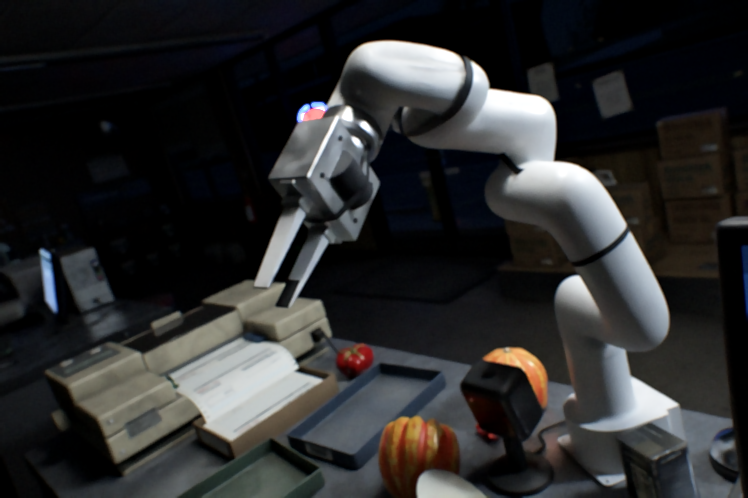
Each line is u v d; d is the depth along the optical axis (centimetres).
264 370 132.8
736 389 52.6
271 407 124.1
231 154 791.0
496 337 367.1
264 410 123.6
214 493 105.0
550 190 65.4
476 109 66.6
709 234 359.1
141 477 118.5
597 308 74.9
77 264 284.3
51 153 894.2
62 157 903.8
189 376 136.0
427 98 63.3
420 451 83.2
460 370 125.1
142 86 736.6
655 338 71.0
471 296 448.8
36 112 743.8
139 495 112.3
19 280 341.2
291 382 133.5
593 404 83.5
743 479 53.9
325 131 59.6
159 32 477.2
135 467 121.8
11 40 400.5
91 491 118.9
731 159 350.8
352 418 116.9
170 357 140.3
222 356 143.0
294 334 145.8
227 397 126.1
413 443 83.7
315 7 543.7
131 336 240.3
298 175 57.0
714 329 310.6
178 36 513.8
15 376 214.2
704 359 285.9
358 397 124.7
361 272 602.3
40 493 220.2
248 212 785.6
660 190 398.2
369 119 64.1
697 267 331.1
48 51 453.3
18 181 866.4
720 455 78.6
